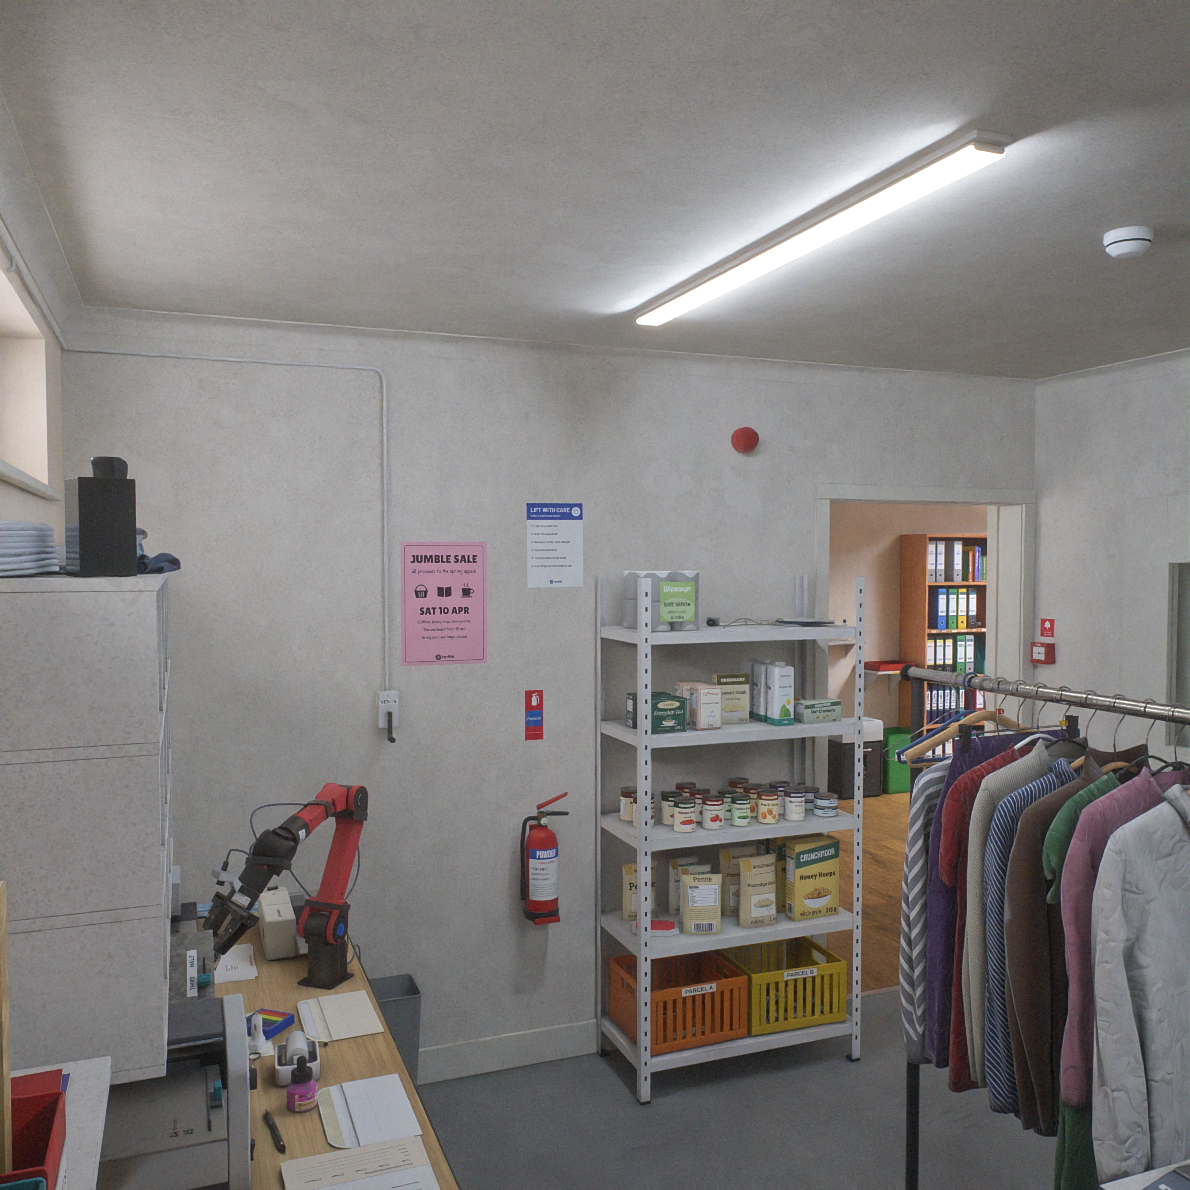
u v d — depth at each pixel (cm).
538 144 191.1
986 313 323.4
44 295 274.8
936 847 223.2
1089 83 166.6
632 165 201.3
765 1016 369.7
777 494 408.3
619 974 374.4
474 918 370.2
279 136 187.5
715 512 398.8
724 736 356.4
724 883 380.5
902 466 429.0
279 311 320.6
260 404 338.0
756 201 221.7
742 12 144.9
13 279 226.9
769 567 408.2
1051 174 206.1
